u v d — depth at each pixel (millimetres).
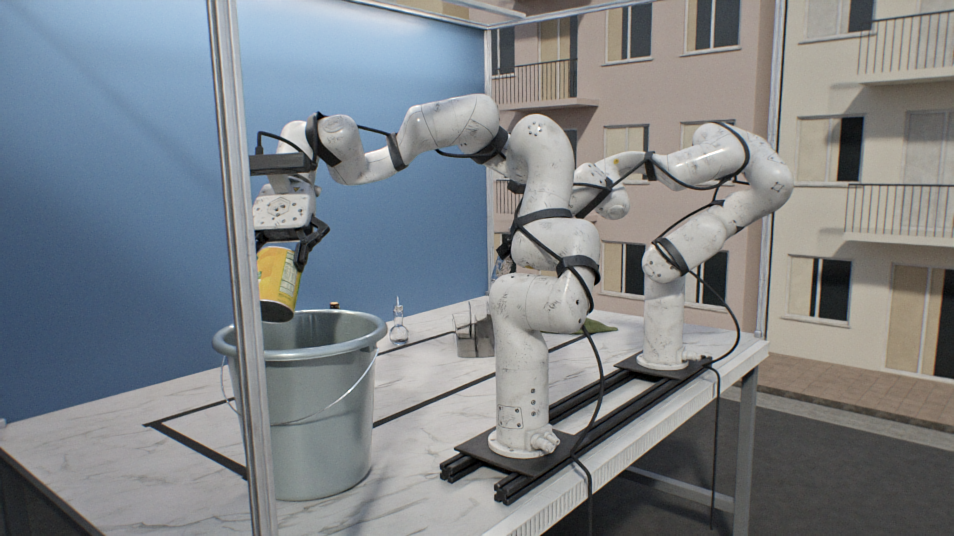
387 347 1956
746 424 2049
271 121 1842
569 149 1173
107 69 1505
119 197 1553
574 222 1112
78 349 1518
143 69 1566
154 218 1621
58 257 1467
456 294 2528
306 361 1010
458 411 1453
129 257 1584
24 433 1373
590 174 1390
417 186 2308
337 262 2070
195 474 1180
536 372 1134
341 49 2000
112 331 1571
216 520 1027
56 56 1425
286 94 1870
